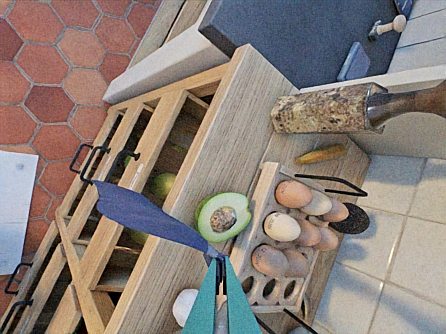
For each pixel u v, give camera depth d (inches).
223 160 14.54
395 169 23.00
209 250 6.89
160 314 13.59
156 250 12.94
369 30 24.04
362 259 22.06
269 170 14.90
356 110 11.84
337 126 12.97
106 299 18.22
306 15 18.97
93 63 41.29
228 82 14.26
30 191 38.52
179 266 13.85
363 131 12.42
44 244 35.03
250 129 15.35
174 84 23.32
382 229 21.88
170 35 28.98
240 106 14.69
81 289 19.69
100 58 41.75
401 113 11.39
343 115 12.43
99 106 42.67
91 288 18.47
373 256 21.56
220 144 14.26
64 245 28.48
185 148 25.21
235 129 14.71
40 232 40.41
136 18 44.00
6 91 35.74
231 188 15.16
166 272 13.45
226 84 14.34
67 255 26.08
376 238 21.93
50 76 38.35
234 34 15.64
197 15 30.48
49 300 29.32
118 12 42.31
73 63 39.76
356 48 22.30
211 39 16.14
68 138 40.79
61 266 26.28
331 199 17.06
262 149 16.15
